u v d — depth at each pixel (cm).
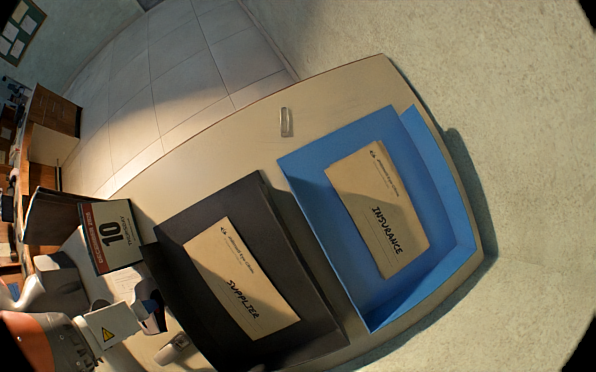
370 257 29.2
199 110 115.2
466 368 10.3
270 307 27.6
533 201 15.4
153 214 30.6
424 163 31.5
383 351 24.7
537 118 11.6
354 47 46.6
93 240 19.4
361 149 31.3
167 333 26.5
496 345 9.6
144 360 24.1
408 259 28.4
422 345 20.8
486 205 27.6
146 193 31.3
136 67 124.4
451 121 30.0
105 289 27.3
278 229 30.0
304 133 32.8
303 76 100.0
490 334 12.4
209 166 32.0
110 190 107.0
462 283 28.0
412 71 33.2
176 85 118.9
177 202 31.0
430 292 22.8
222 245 29.3
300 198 30.7
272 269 29.0
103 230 22.2
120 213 27.3
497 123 19.6
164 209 30.8
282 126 32.9
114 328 12.3
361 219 29.6
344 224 30.1
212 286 28.1
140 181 31.6
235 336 26.8
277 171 31.8
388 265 28.3
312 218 30.3
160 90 118.8
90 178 108.5
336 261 29.2
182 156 32.3
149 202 31.0
